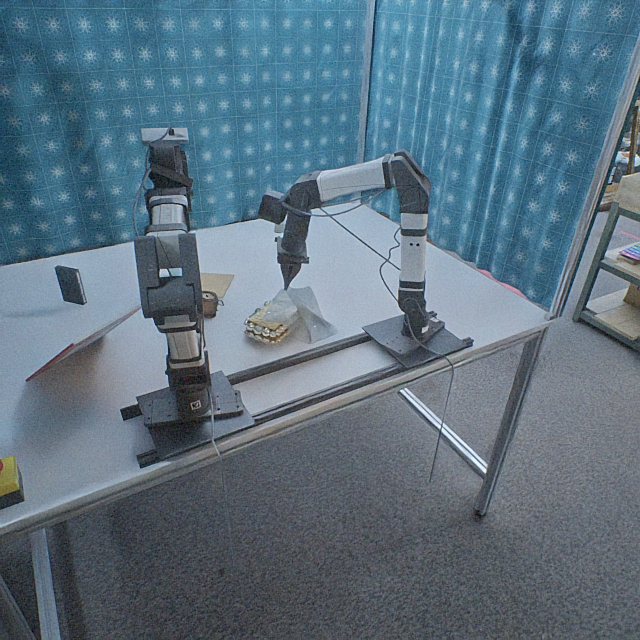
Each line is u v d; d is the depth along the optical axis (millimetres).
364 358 1291
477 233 1703
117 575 1731
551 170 1391
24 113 1483
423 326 1284
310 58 1834
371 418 2392
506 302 1542
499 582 1748
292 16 1729
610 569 1799
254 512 1951
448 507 1994
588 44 1220
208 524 1903
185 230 803
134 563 1768
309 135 1975
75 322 1388
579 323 3128
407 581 1742
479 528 1921
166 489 2028
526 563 1809
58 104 1523
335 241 1872
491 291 1595
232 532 1878
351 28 1846
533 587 1737
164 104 1667
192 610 1642
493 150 1558
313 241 1867
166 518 1919
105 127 1613
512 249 1578
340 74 1910
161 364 1248
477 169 1616
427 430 2338
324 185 1144
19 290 1520
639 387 2636
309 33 1790
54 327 1366
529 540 1885
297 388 1188
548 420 2414
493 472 1822
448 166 1718
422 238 1164
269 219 1225
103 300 1486
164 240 785
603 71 1208
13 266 1643
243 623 1613
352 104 1998
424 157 1798
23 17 1384
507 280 1630
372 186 1126
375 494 2036
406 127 1852
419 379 1296
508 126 1474
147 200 946
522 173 1470
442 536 1888
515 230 1548
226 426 1044
